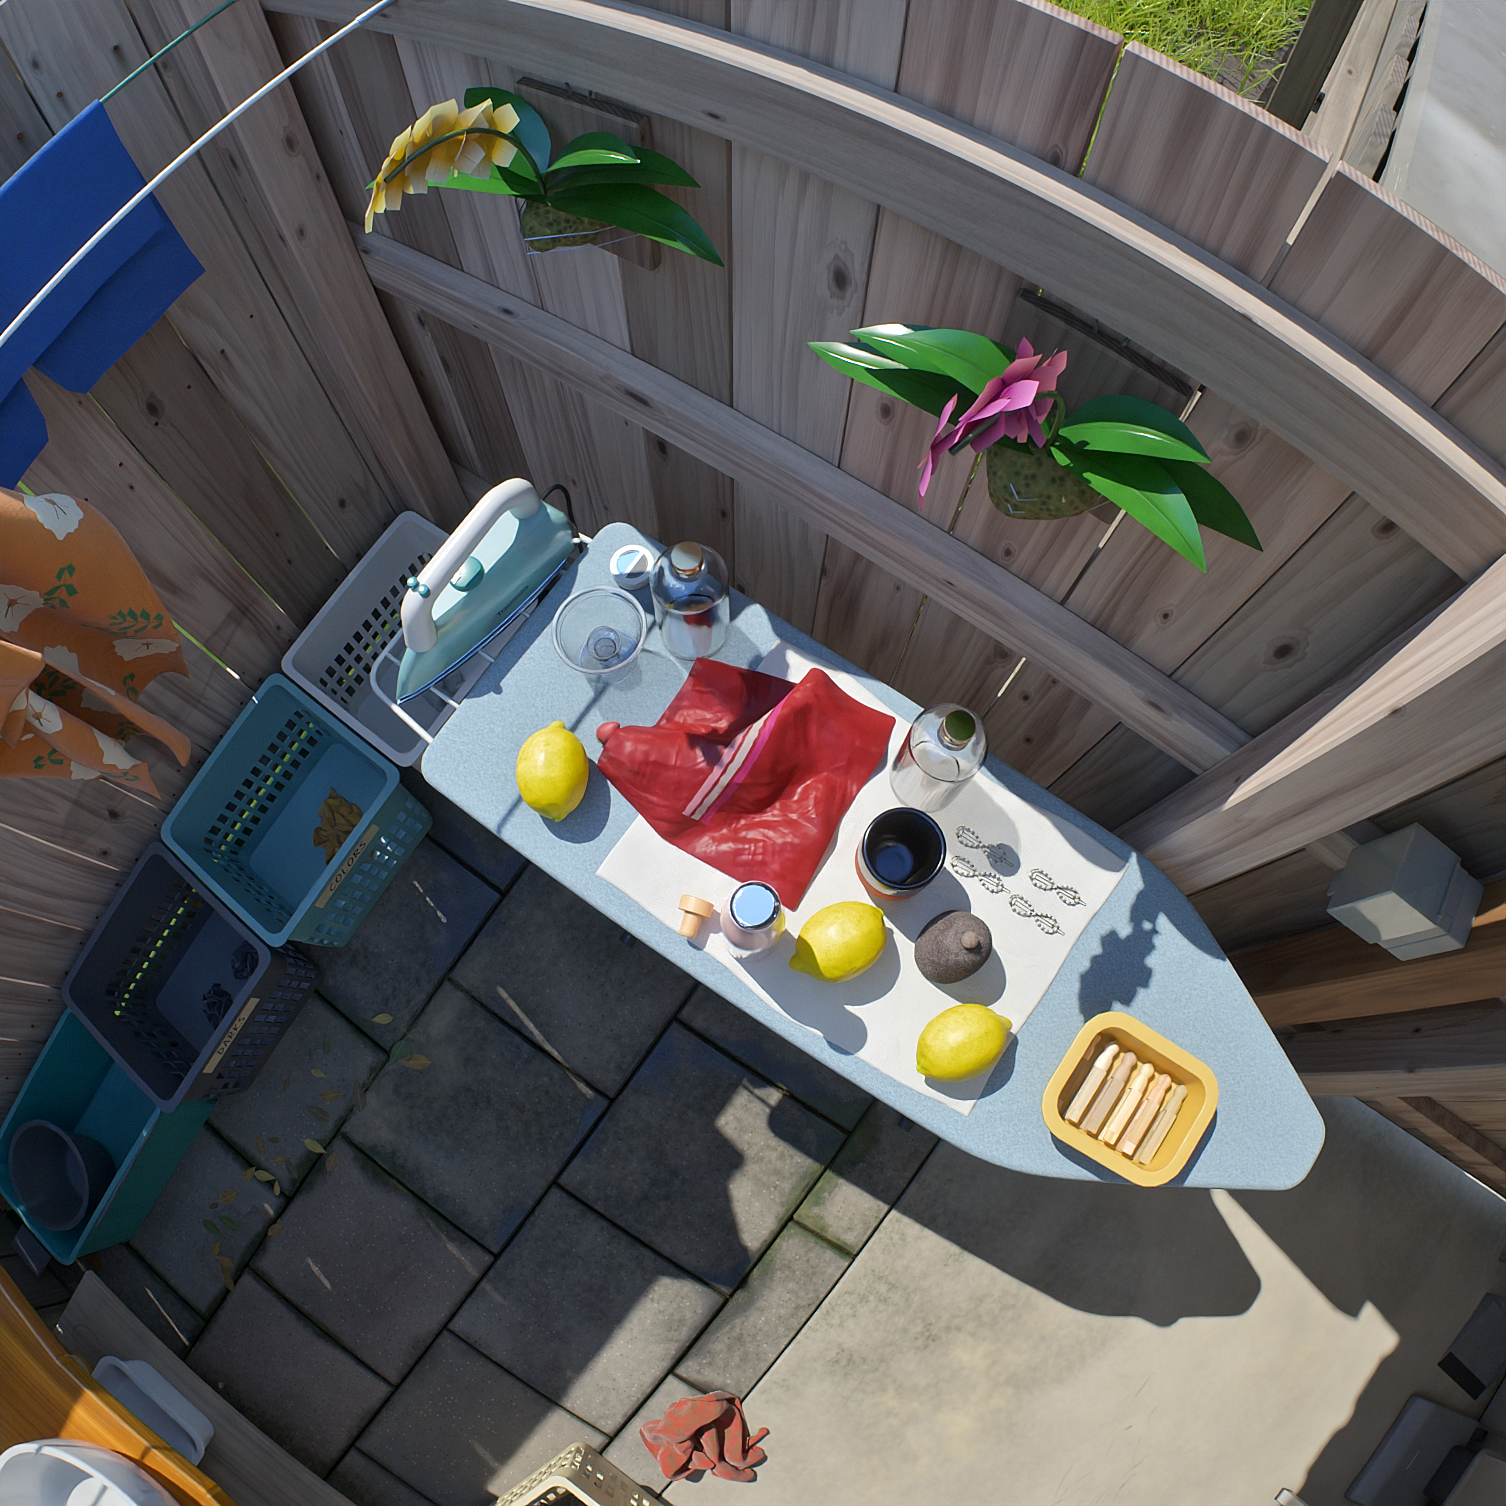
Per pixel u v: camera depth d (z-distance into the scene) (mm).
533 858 1063
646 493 1464
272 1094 1789
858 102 588
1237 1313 1649
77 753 831
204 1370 1583
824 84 595
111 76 745
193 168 948
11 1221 1609
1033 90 529
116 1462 808
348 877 1713
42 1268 1476
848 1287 1696
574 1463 1463
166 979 1838
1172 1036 1003
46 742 881
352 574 1776
